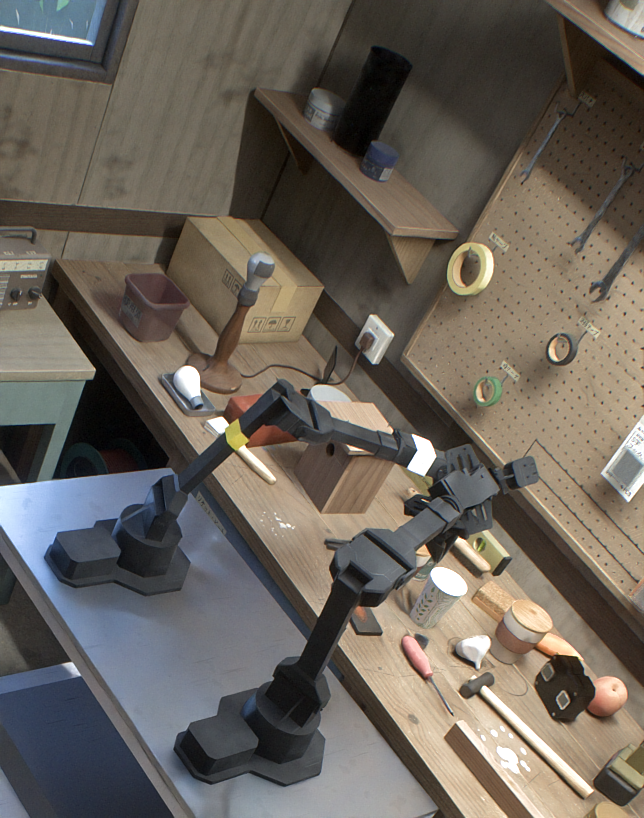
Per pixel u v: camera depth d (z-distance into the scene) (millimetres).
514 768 2218
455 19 2522
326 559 2454
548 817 2160
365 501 2580
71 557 2151
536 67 2383
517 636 2357
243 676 2179
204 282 2918
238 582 2355
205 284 2916
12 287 2734
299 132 2686
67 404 2808
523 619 2345
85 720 2667
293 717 2018
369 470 2501
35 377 2678
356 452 2417
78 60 2587
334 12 2744
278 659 2243
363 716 2217
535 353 2458
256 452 2631
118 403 3421
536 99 2395
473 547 2653
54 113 2619
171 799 1969
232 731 1997
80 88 2601
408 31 2630
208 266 2894
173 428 2613
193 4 2569
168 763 1977
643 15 2033
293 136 2848
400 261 2663
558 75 2345
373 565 1748
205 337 2891
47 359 2709
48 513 2299
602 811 2141
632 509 2334
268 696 2035
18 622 3274
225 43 2677
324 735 2148
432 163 2636
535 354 2458
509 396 2530
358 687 2260
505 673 2403
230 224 2967
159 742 2001
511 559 2595
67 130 2666
